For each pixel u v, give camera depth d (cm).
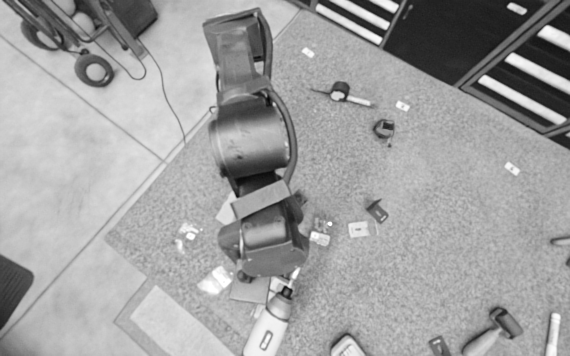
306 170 71.2
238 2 192.1
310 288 62.6
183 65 176.4
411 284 62.7
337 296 62.1
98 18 164.3
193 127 163.0
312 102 77.2
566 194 68.9
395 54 166.7
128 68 175.9
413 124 75.0
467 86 153.5
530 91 133.6
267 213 16.8
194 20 187.5
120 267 139.4
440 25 134.3
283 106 18.4
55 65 176.9
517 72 129.9
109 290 136.1
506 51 125.0
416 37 148.0
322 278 63.2
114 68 176.0
